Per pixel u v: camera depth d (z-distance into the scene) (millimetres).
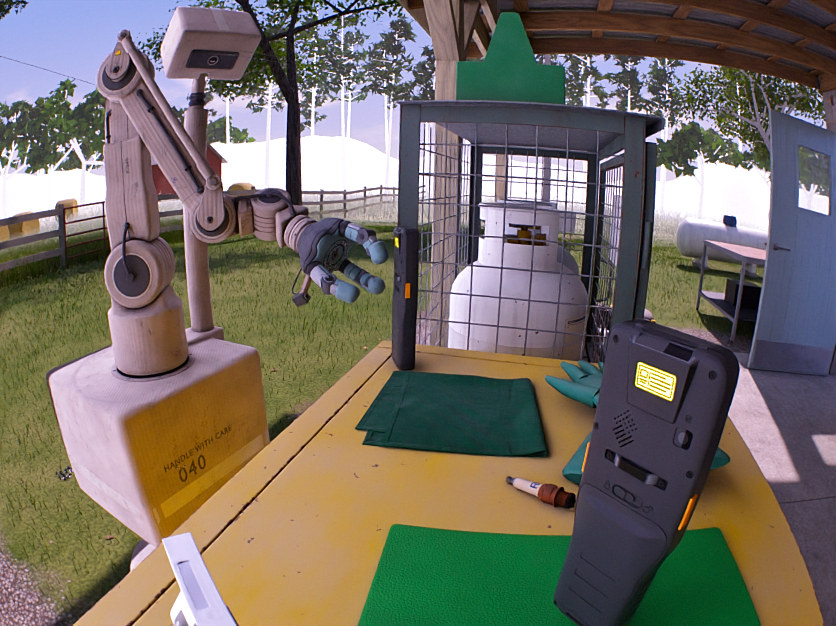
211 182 665
